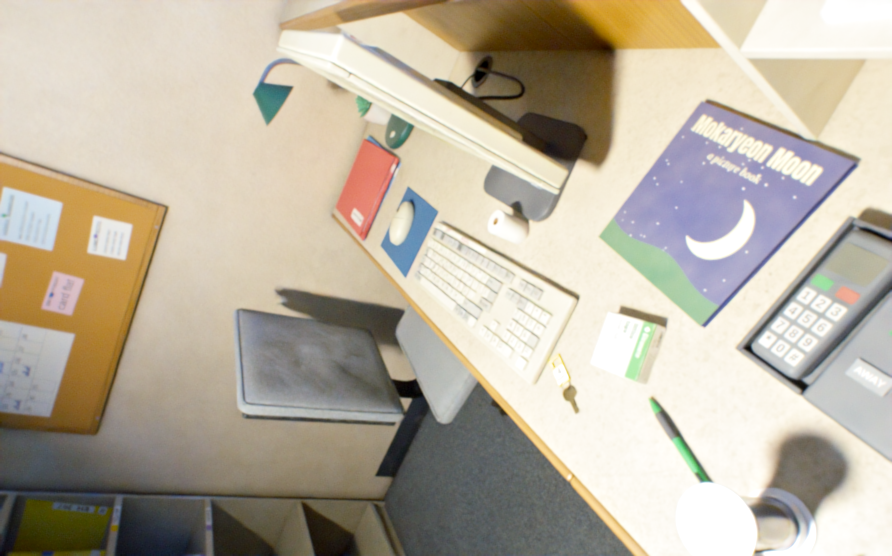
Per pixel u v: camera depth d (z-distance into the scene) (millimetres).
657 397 557
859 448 404
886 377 374
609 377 615
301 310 1759
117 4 1206
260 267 1630
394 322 1956
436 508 2007
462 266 903
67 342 1457
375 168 1385
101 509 1667
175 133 1370
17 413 1478
